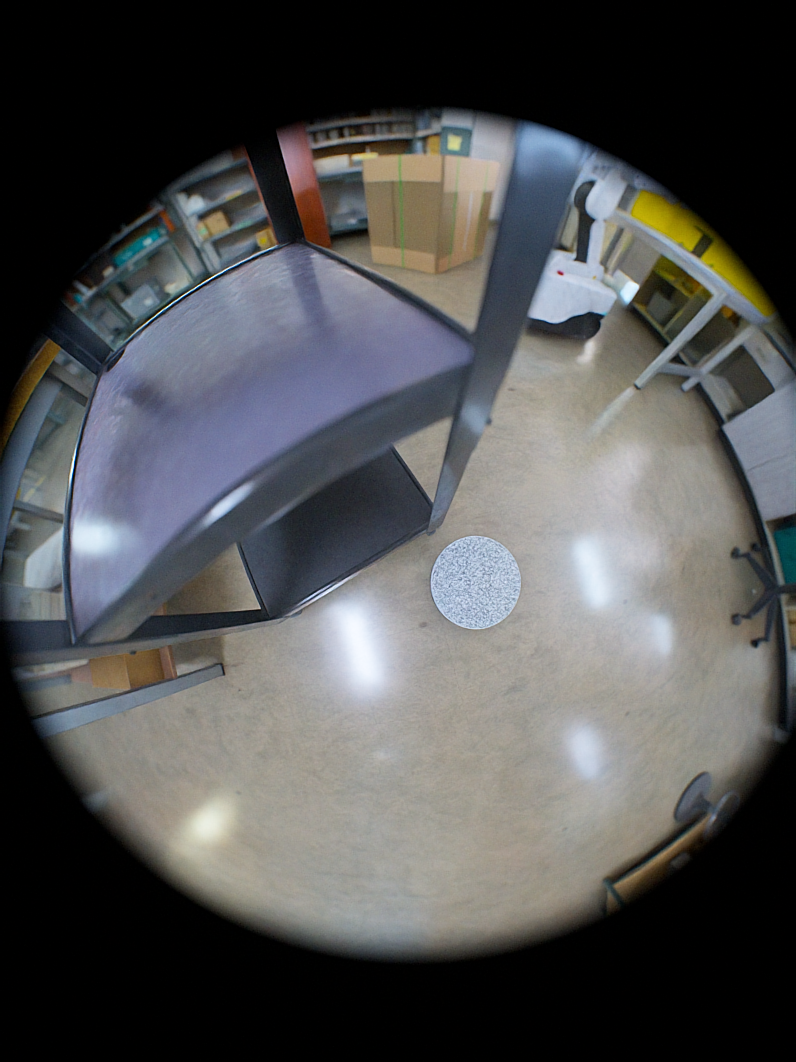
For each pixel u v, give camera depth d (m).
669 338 1.094
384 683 0.719
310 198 0.939
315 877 0.468
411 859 0.519
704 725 0.575
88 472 0.165
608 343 1.120
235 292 0.237
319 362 0.176
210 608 0.769
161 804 0.499
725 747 0.510
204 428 0.165
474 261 1.373
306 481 0.174
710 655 0.666
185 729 0.638
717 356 0.694
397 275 1.277
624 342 1.142
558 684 0.701
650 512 0.840
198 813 0.519
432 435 0.913
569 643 0.734
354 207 1.429
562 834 0.518
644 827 0.462
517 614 0.764
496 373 0.171
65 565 0.130
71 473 0.160
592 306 0.831
